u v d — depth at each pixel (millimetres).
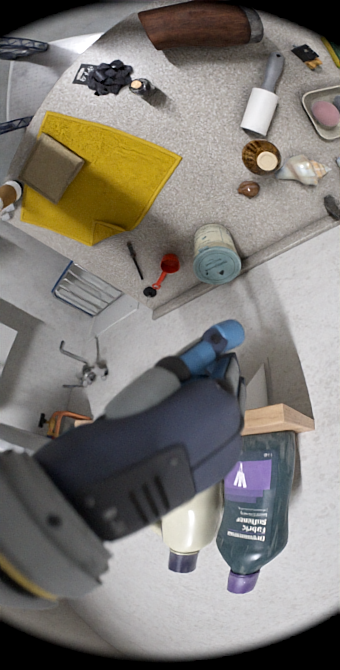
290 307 419
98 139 313
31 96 439
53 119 251
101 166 373
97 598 268
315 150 258
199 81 189
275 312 445
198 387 82
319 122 192
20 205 443
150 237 547
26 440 529
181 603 174
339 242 360
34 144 298
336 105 124
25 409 939
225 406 78
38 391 1033
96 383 960
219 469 74
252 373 427
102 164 368
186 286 699
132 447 60
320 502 193
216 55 124
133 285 716
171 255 579
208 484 71
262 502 176
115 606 219
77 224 513
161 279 638
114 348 974
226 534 178
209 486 72
